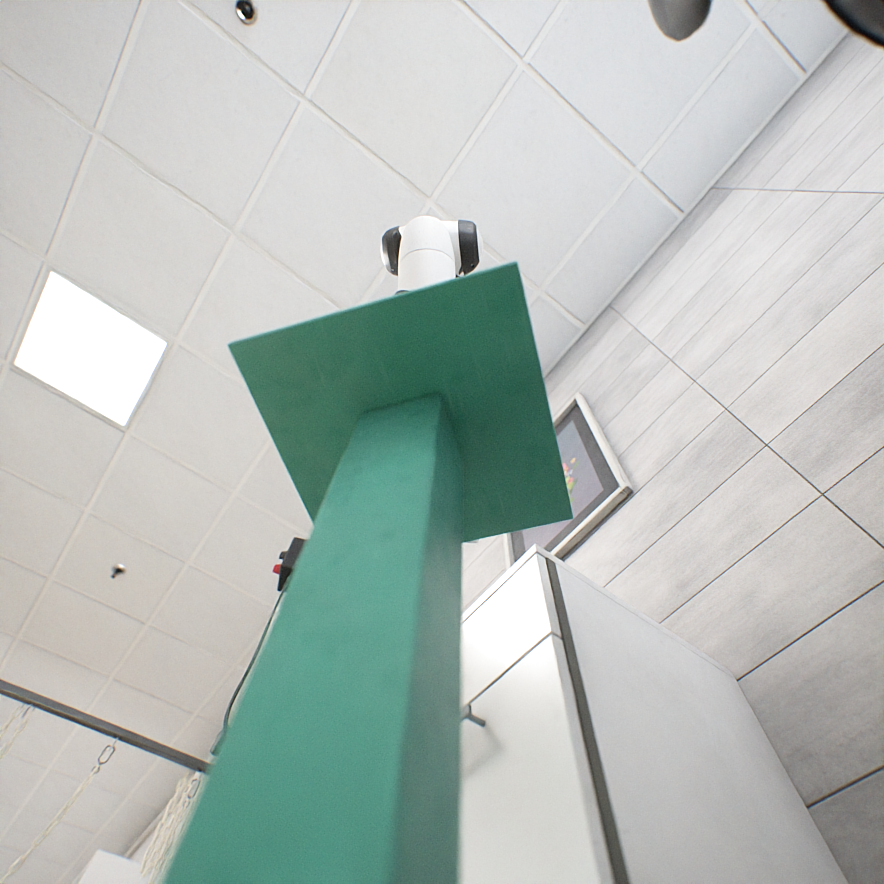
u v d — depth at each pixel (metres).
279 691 0.287
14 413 2.684
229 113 2.090
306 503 0.703
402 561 0.359
